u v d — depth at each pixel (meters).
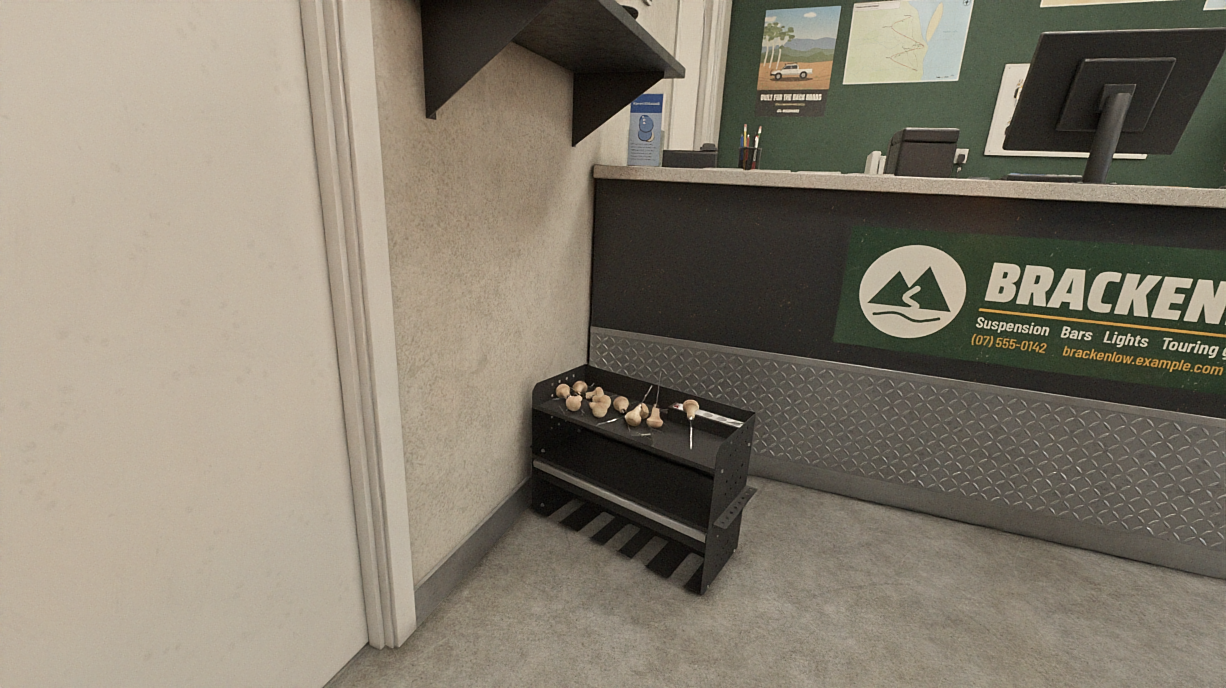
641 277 1.643
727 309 1.574
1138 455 1.305
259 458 0.758
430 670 0.990
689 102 3.102
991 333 1.349
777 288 1.507
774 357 1.556
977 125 2.945
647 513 1.231
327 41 0.728
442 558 1.149
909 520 1.529
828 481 1.646
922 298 1.384
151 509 0.635
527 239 1.294
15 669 0.538
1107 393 1.296
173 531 0.662
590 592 1.199
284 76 0.711
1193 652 1.119
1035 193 1.221
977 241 1.309
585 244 1.635
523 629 1.091
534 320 1.391
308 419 0.827
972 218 1.301
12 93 0.477
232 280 0.686
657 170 1.512
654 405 1.296
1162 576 1.348
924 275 1.369
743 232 1.501
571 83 1.392
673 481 1.343
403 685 0.958
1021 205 1.260
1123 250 1.215
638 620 1.128
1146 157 2.733
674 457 1.152
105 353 0.570
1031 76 1.289
